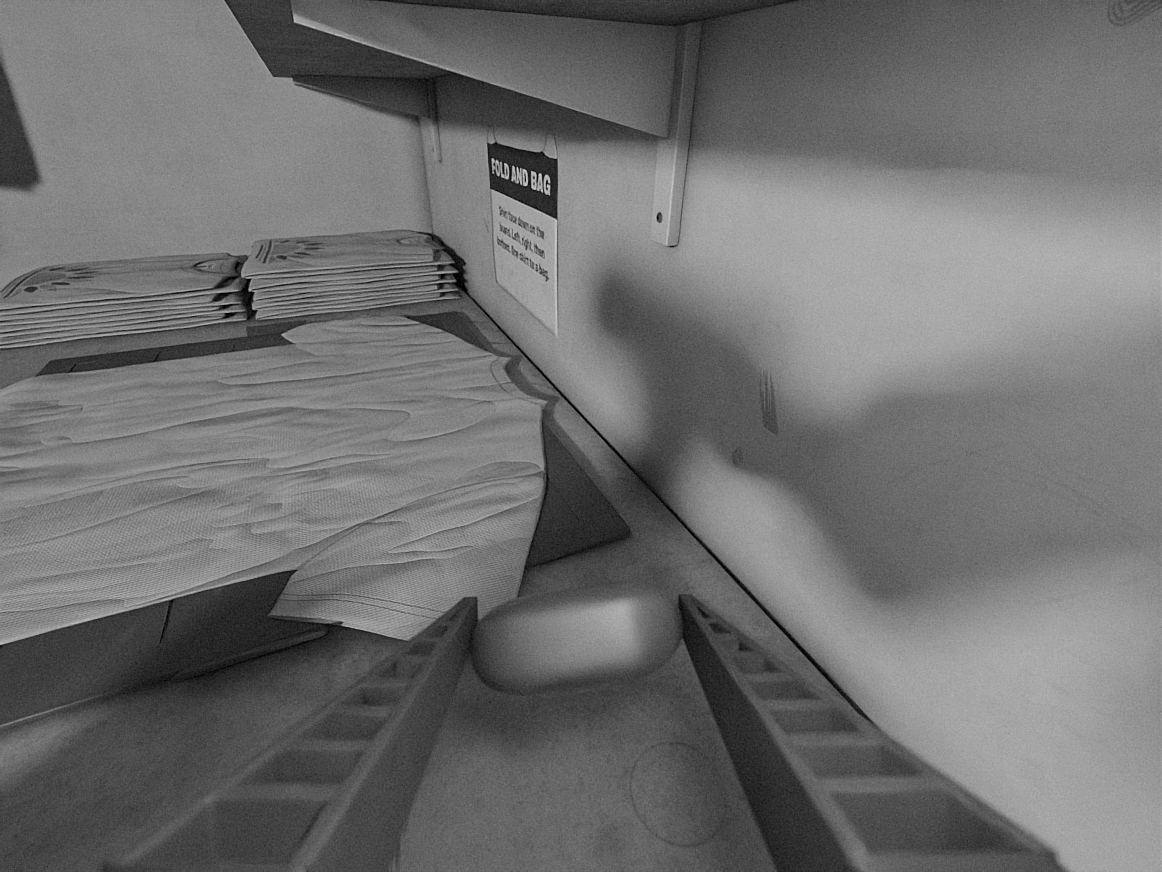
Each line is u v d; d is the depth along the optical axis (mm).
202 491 511
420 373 745
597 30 340
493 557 440
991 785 279
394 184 1279
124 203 1094
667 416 499
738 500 426
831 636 363
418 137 1253
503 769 313
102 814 290
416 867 272
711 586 437
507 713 342
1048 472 226
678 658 379
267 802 70
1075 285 205
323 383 715
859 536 324
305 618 389
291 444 584
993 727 271
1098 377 204
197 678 360
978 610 266
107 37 975
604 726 336
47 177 1030
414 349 820
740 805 299
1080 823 243
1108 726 225
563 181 598
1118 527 208
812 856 69
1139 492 200
